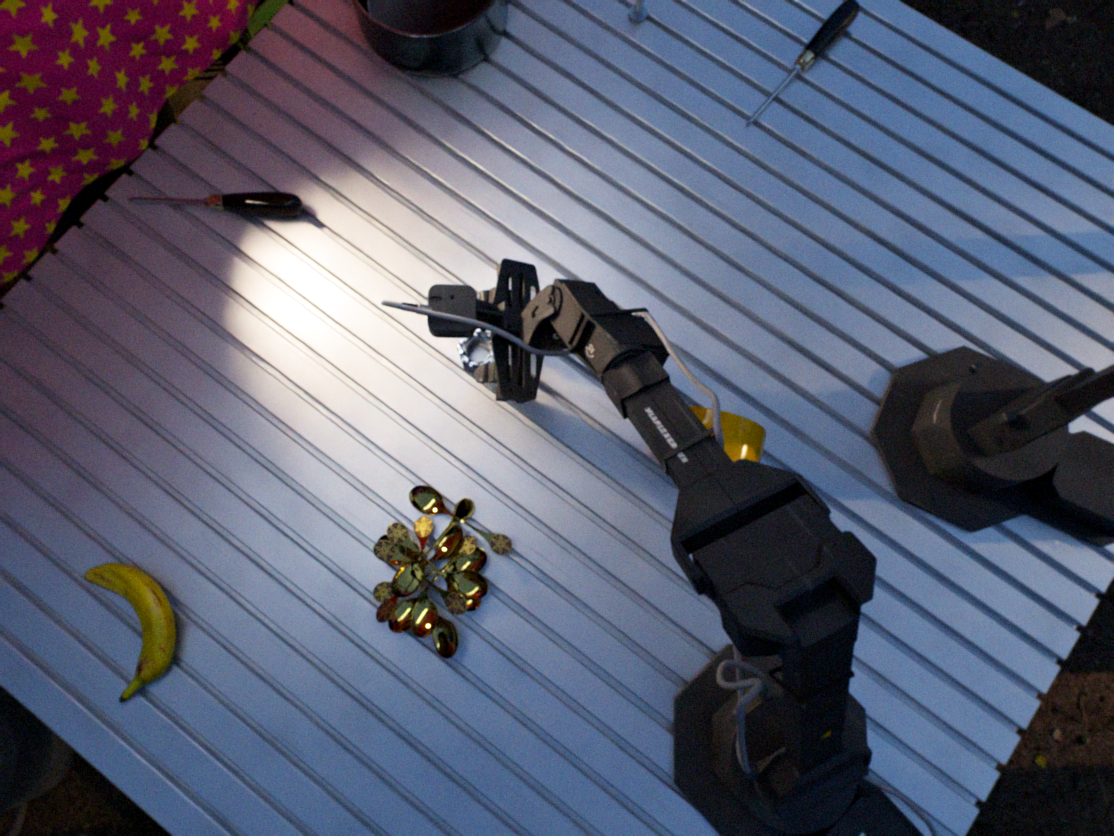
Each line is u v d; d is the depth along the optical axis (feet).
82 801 4.659
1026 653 2.641
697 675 2.607
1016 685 2.618
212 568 2.696
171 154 3.046
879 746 2.574
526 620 2.663
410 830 2.514
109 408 2.821
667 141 3.094
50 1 2.433
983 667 2.630
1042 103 3.103
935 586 2.688
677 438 1.795
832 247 2.983
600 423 2.815
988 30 5.834
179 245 2.962
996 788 4.681
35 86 2.552
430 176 3.056
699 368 2.900
